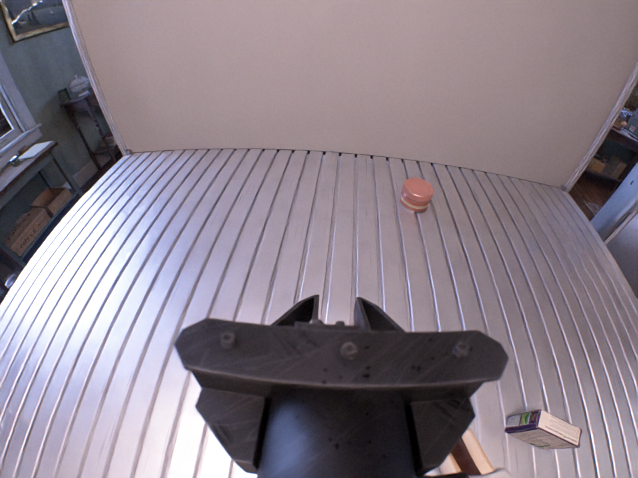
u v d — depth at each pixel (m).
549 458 0.227
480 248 0.509
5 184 0.882
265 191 0.601
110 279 0.418
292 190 0.605
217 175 0.661
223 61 0.539
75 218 0.535
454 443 0.071
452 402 0.085
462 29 0.427
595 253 0.500
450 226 0.540
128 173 0.671
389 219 0.547
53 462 0.190
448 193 0.621
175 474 0.227
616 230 0.698
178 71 0.553
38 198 1.312
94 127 1.865
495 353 0.071
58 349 0.309
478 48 0.452
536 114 0.537
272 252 0.479
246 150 0.737
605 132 0.490
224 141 0.727
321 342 0.076
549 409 0.276
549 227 0.555
